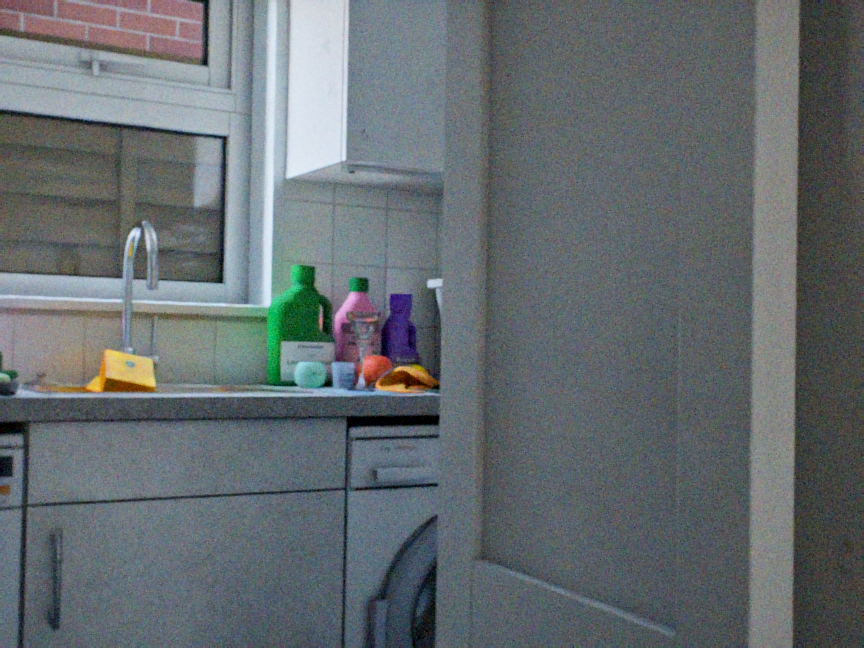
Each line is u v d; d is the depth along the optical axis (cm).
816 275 75.9
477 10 98.8
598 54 83.2
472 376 97.8
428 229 299.0
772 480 66.4
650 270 76.7
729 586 67.2
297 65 274.0
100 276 272.3
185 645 204.8
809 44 76.9
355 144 251.4
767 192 66.5
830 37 75.6
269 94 280.2
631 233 78.8
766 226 66.5
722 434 68.1
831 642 74.2
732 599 66.9
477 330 97.6
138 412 196.9
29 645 191.0
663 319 75.3
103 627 197.4
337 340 275.8
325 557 219.2
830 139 75.3
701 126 70.7
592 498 82.3
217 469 208.2
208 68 286.0
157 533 202.4
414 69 259.4
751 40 66.7
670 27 75.4
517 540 92.0
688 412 71.1
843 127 74.5
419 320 297.2
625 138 79.8
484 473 97.5
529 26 92.5
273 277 276.6
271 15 280.5
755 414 65.9
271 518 213.6
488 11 98.5
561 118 87.6
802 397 76.5
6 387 190.6
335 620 220.2
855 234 73.6
